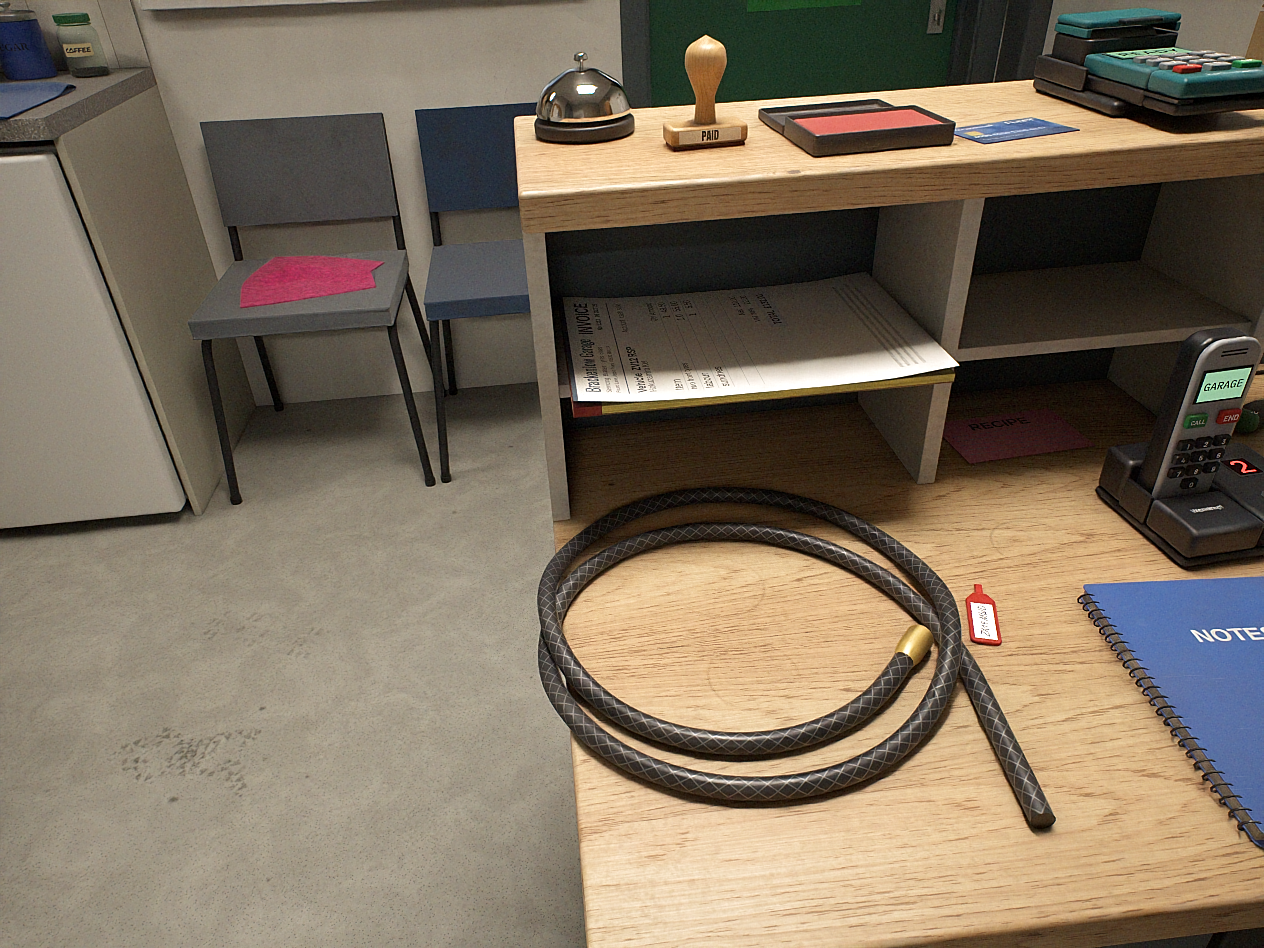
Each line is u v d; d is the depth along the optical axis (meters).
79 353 1.882
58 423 1.958
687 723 0.589
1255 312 0.765
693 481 0.831
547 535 2.045
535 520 2.096
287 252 2.415
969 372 0.947
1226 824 0.515
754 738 0.559
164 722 1.619
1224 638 0.621
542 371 0.708
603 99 0.722
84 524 2.157
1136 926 0.479
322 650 1.757
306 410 2.605
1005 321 0.791
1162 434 0.707
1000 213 0.857
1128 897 0.480
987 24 2.308
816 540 0.726
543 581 0.681
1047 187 0.662
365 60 2.195
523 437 2.425
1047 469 0.825
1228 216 0.784
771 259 0.854
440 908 1.298
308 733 1.582
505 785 1.471
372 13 2.144
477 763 1.511
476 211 2.415
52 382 1.908
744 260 0.851
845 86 2.451
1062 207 0.862
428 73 2.225
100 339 1.871
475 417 2.530
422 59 2.207
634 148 0.713
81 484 2.042
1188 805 0.526
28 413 1.939
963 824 0.519
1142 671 0.601
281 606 1.873
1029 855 0.502
